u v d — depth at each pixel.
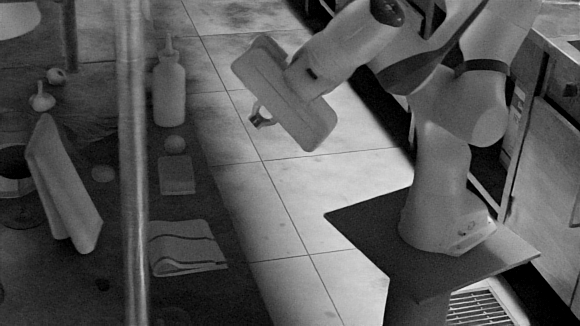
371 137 3.680
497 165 3.166
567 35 2.584
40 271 1.550
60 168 1.551
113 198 1.752
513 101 3.043
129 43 0.974
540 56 2.620
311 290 2.825
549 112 2.583
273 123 1.488
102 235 1.648
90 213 1.618
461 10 1.478
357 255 2.993
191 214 1.720
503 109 1.703
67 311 1.466
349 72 1.392
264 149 3.552
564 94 2.511
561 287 2.610
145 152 1.060
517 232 2.824
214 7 4.793
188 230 1.662
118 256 1.597
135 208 1.089
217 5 4.819
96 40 2.381
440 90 1.757
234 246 1.640
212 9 4.767
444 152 1.812
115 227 1.671
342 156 3.538
